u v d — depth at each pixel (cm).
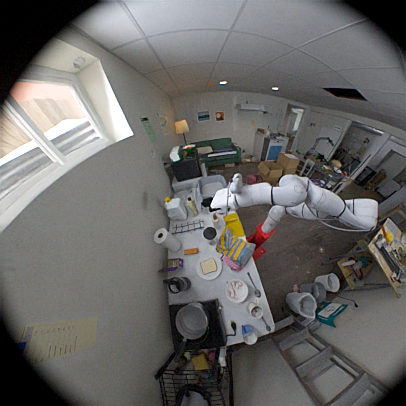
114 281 26.6
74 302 10.2
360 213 17.0
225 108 208.2
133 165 53.0
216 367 22.1
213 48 32.2
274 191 23.4
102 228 28.1
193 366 31.0
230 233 79.1
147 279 46.6
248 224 168.1
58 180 12.0
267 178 181.6
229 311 47.7
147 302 38.8
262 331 38.2
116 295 24.7
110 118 35.2
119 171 40.6
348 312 43.6
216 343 32.7
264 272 119.5
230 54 40.1
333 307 56.1
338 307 51.7
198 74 74.3
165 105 116.8
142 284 41.3
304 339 43.1
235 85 127.0
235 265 61.3
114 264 29.6
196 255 71.8
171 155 89.8
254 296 52.1
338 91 77.5
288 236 147.8
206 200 41.4
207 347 31.3
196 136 260.0
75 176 17.6
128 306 27.4
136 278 39.0
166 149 119.3
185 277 59.6
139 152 59.5
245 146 319.5
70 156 20.6
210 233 64.6
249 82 108.3
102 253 25.6
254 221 170.9
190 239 80.2
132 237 45.4
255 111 222.5
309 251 127.4
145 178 67.3
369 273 67.3
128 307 27.1
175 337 33.9
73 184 17.1
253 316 40.4
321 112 178.7
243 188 29.3
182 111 192.5
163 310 47.4
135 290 35.2
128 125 44.3
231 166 295.2
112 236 32.5
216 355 29.8
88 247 20.5
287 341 42.5
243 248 66.1
